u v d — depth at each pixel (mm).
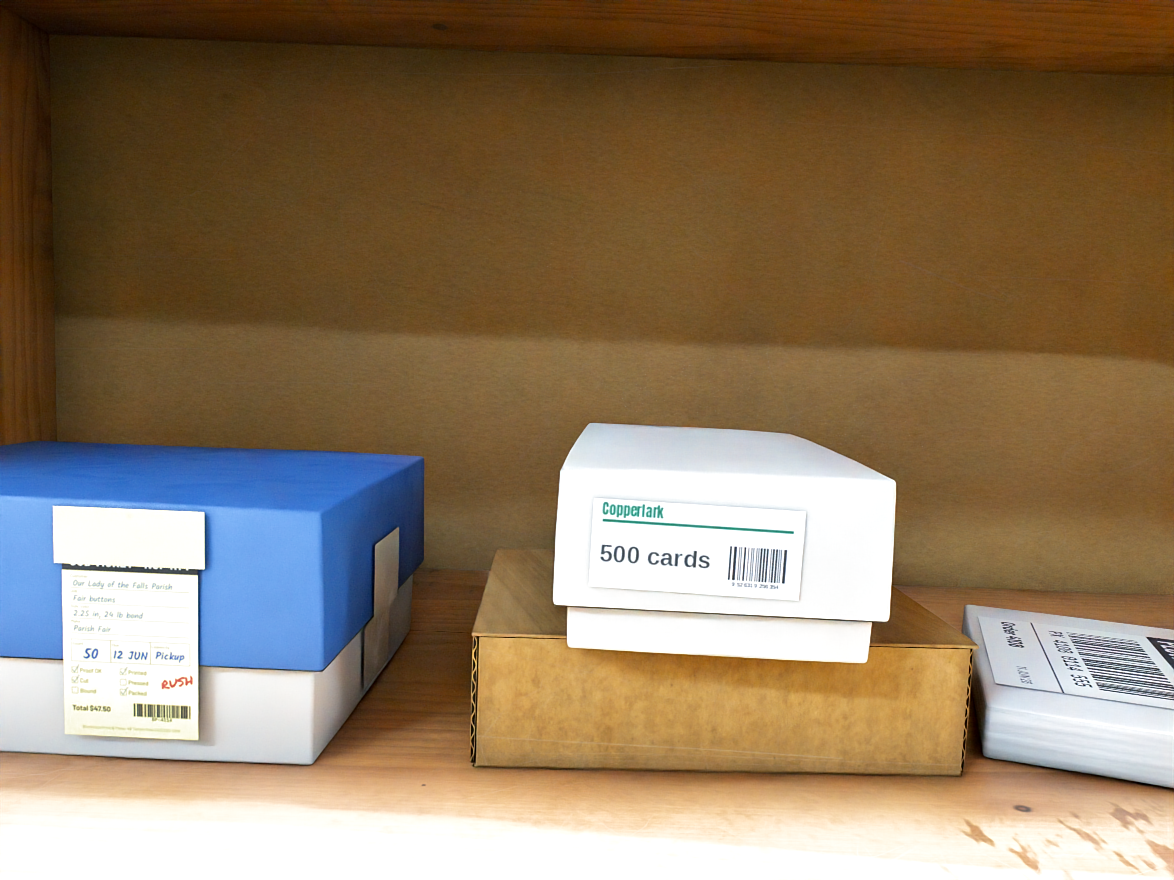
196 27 532
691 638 284
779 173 563
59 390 576
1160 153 562
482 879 243
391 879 241
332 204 565
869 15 476
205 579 294
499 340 573
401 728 337
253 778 294
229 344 573
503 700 304
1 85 513
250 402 577
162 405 577
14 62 523
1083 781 314
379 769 304
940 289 570
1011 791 305
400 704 360
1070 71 553
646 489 277
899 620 333
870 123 560
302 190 564
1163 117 560
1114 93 559
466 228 566
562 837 265
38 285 554
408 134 561
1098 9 457
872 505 274
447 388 576
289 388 576
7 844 251
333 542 304
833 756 310
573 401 577
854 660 283
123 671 296
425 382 576
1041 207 565
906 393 576
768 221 566
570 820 275
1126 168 563
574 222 566
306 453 435
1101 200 565
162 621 294
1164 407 577
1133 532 585
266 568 293
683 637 284
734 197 565
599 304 571
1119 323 572
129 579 293
